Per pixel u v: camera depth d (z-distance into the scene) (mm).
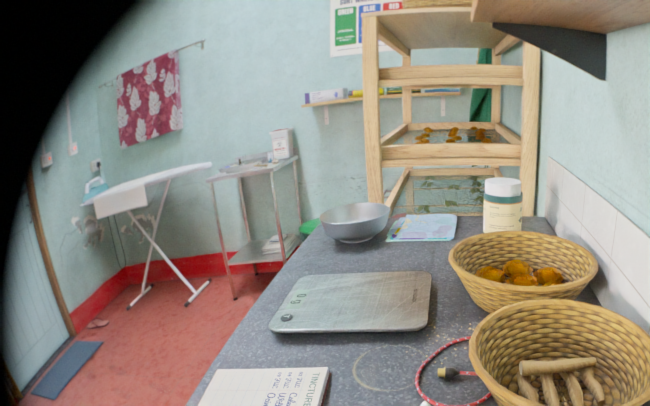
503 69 914
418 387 446
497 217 765
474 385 457
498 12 400
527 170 1028
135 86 1738
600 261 605
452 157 1042
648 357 407
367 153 986
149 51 1701
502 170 1827
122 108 1803
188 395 1593
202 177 2288
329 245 821
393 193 1434
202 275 2677
